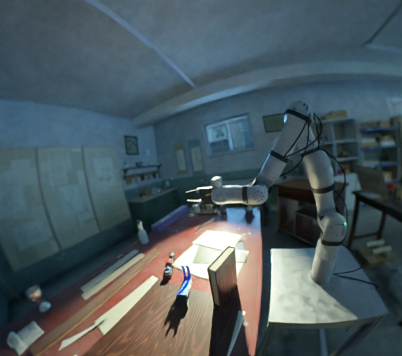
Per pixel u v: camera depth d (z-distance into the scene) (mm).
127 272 620
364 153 1752
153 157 3802
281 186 1767
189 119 3349
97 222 2047
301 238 1474
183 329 307
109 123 2479
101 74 1276
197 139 3338
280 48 1208
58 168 1494
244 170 3025
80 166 1854
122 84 1655
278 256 601
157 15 708
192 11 722
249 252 703
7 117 725
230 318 331
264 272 1259
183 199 3838
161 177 4031
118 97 1970
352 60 991
